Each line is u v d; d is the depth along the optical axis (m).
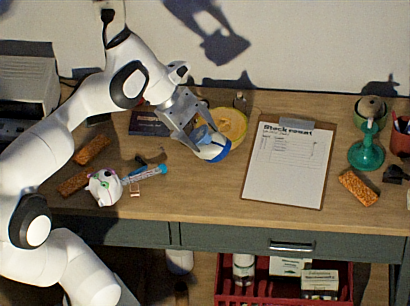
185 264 3.616
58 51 3.252
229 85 3.285
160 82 2.596
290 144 3.114
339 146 3.110
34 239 2.340
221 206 2.978
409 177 2.990
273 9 3.050
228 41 3.155
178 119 2.652
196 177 3.048
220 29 3.124
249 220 2.948
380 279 3.622
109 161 3.094
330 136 3.130
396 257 3.029
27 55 3.277
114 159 3.099
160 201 2.994
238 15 3.079
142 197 3.005
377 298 3.573
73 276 2.606
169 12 3.096
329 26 3.075
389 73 3.184
